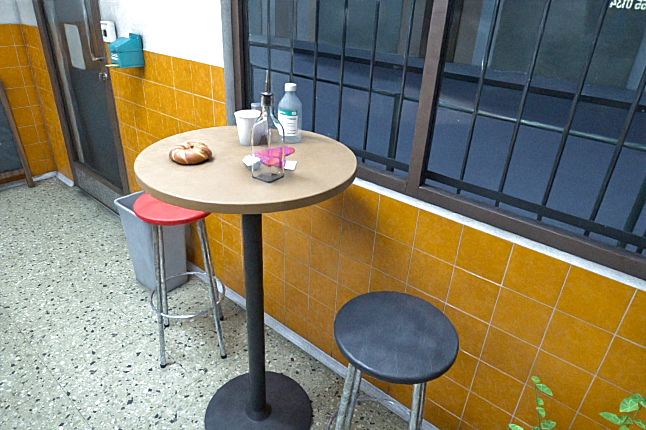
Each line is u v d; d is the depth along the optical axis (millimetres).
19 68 3179
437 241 1353
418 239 1398
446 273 1370
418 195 1401
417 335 1072
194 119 2015
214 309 1812
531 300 1210
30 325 2046
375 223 1496
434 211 1338
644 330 1041
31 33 3008
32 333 2001
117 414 1649
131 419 1633
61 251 2616
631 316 1050
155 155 1153
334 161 1175
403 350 1025
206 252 1702
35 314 2115
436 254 1371
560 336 1188
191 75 1917
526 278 1198
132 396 1725
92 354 1908
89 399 1701
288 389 1777
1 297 2214
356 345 1032
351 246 1610
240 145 1256
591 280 1085
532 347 1255
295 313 1993
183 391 1760
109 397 1715
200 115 1972
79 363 1859
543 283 1171
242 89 1810
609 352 1113
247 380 1808
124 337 2010
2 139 3170
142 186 1014
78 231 2833
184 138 1290
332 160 1181
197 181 1014
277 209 947
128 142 2551
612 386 1137
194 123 2026
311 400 1752
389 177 1453
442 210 1347
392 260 1500
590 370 1162
